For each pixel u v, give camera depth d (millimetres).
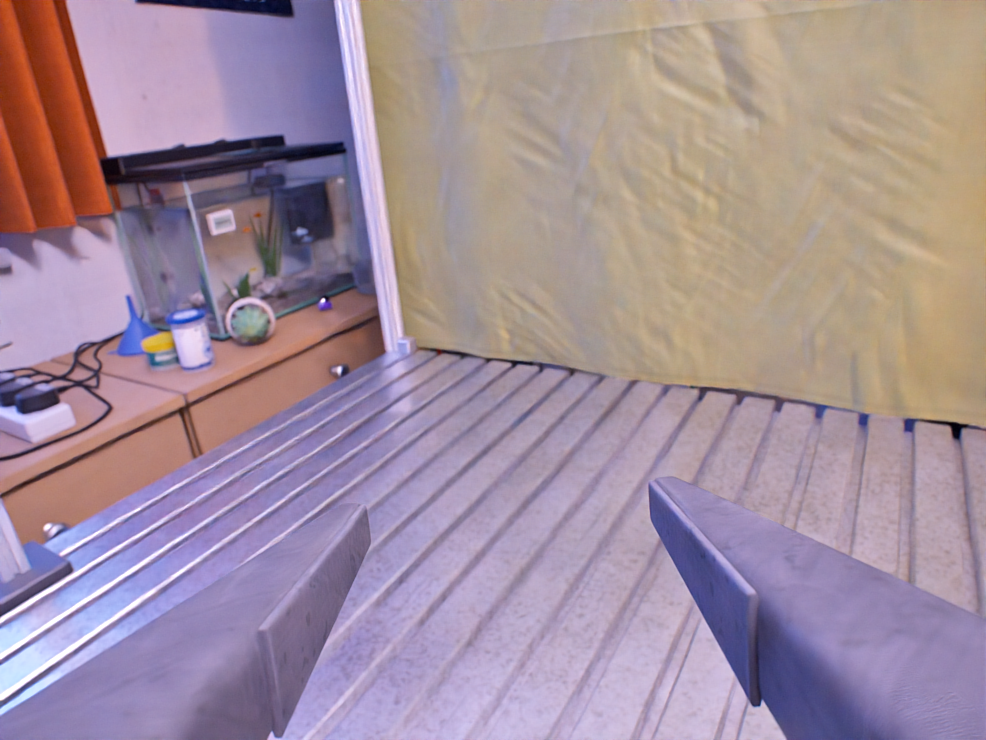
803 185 579
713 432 607
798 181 580
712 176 617
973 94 489
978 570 414
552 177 701
